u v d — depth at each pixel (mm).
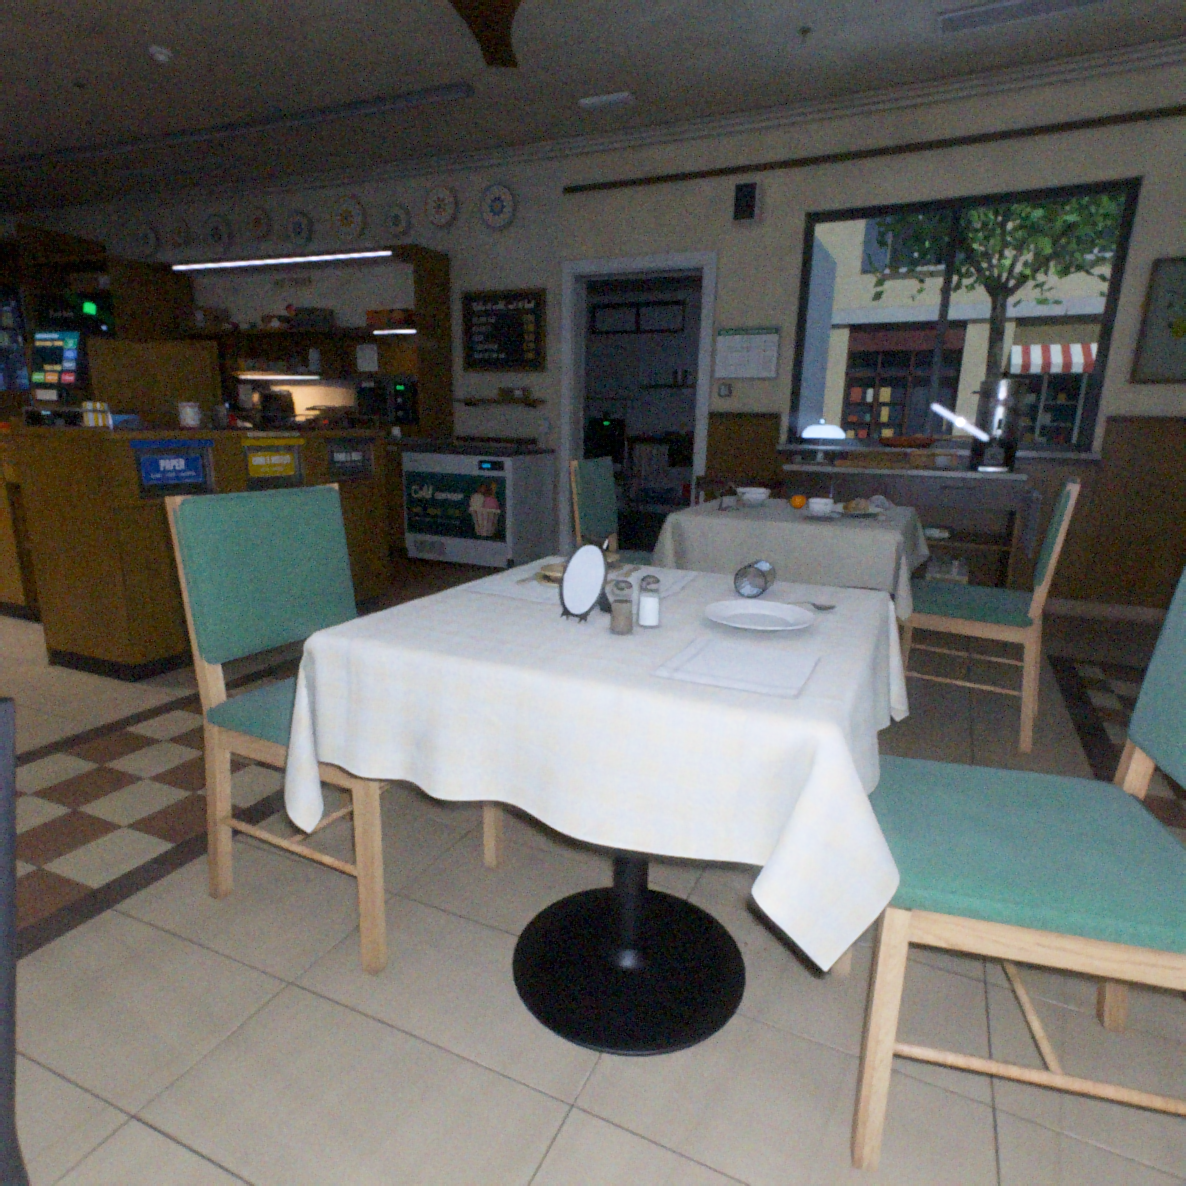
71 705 2857
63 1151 1172
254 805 2158
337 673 1199
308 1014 1424
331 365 6272
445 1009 1439
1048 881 1052
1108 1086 1071
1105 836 1169
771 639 1230
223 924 1665
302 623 1801
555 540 5882
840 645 1204
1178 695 1199
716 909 1744
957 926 1063
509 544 5269
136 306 6498
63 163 6133
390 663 1143
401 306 6033
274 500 1732
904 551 2508
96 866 1869
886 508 3083
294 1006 1442
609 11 3579
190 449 3142
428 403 5750
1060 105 4085
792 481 4443
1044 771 2487
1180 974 1010
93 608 3063
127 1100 1253
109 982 1501
